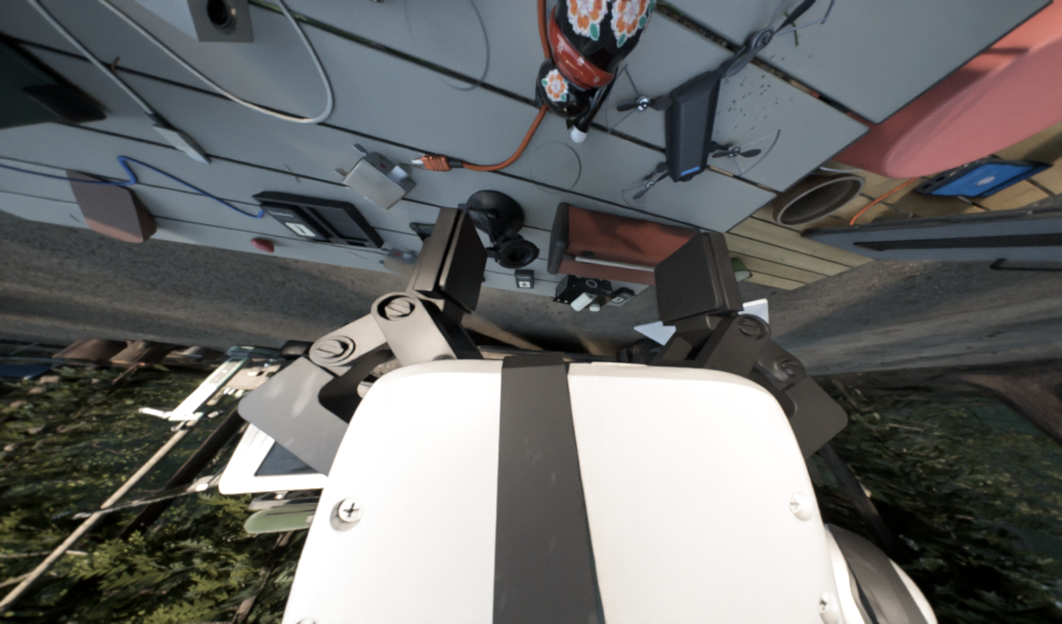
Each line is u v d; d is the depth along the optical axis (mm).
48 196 274
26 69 155
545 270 405
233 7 130
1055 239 331
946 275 1305
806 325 2161
